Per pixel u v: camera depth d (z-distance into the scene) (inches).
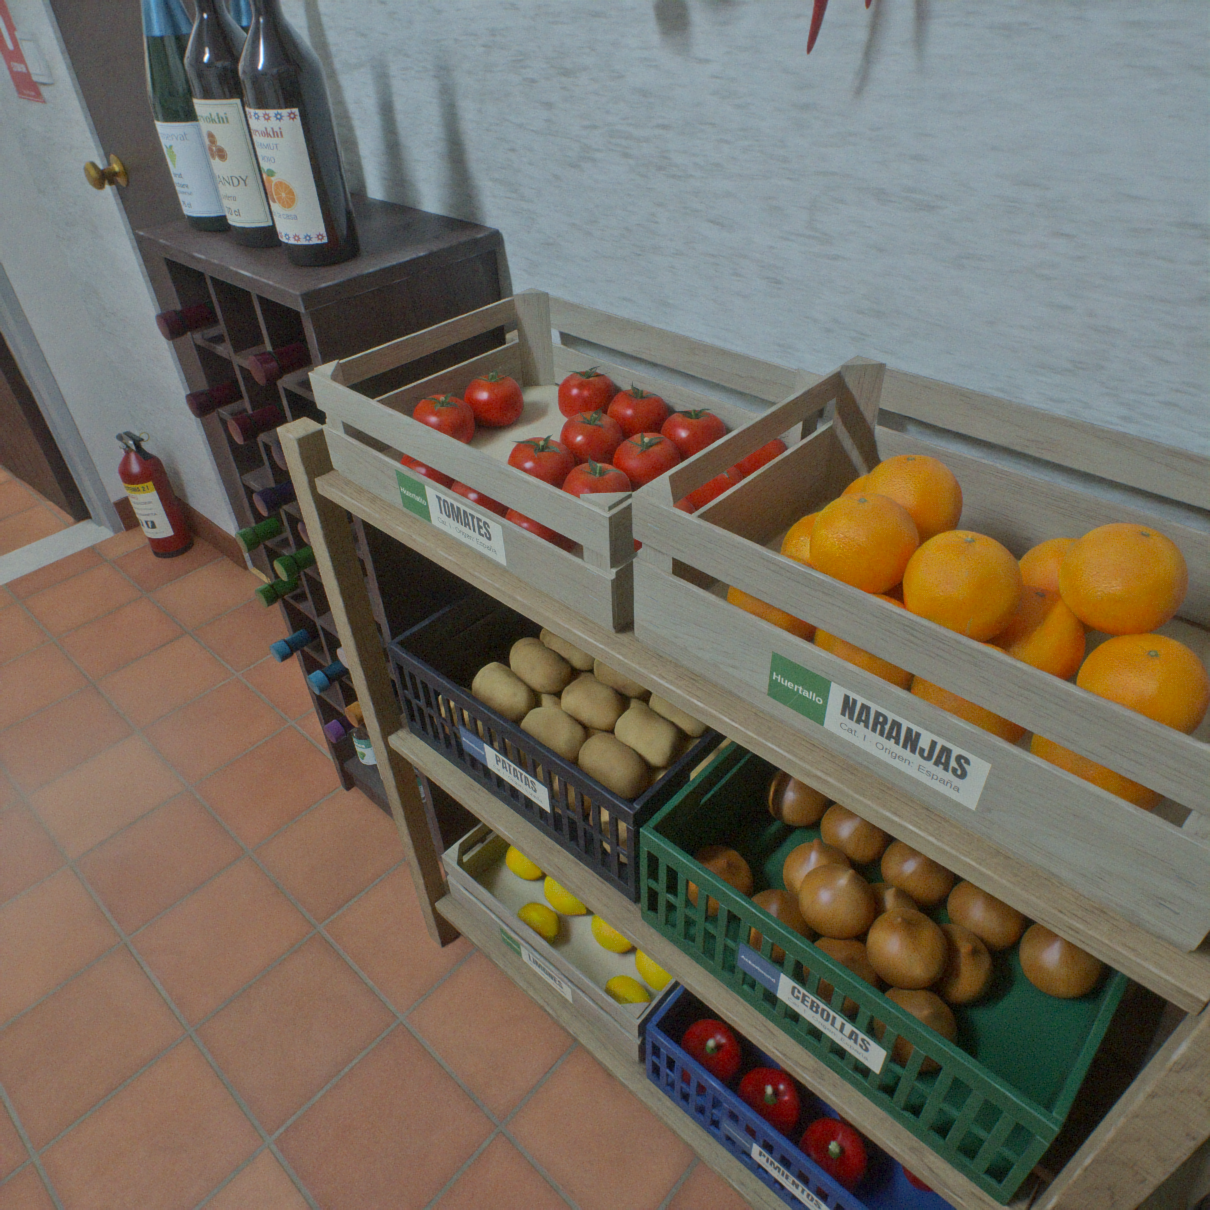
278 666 81.37
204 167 40.18
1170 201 23.04
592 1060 52.47
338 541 38.10
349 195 37.01
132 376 89.01
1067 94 23.44
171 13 37.28
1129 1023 32.80
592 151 35.21
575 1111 50.27
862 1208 36.75
